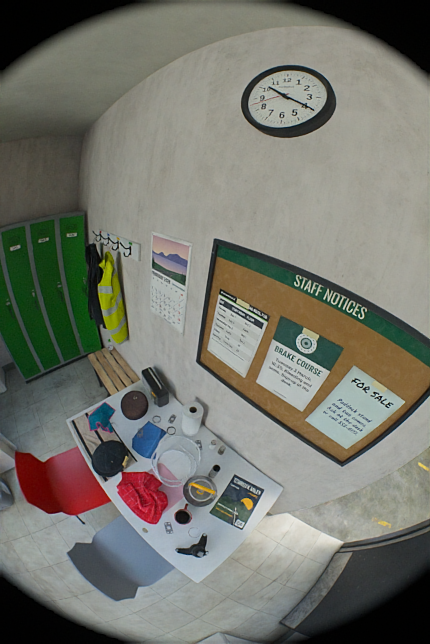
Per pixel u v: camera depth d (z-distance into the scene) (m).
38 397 1.601
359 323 0.413
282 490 0.815
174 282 0.865
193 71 0.356
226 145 0.469
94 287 1.436
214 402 0.984
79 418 0.979
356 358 0.441
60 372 1.981
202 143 0.516
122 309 1.342
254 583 0.552
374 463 0.446
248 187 0.491
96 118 0.904
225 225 0.594
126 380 1.639
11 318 1.309
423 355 0.300
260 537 0.944
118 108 0.716
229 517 0.676
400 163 0.201
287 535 0.939
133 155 0.776
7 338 1.324
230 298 0.678
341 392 0.495
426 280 0.263
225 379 0.847
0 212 0.992
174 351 1.080
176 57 0.321
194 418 0.942
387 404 0.393
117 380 1.616
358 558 0.416
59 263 1.539
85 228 1.628
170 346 1.092
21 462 0.578
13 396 1.460
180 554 0.478
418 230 0.242
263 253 0.543
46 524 0.606
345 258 0.394
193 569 0.412
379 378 0.402
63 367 2.056
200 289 0.774
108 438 0.933
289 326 0.558
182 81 0.409
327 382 0.522
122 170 0.885
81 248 1.587
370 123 0.193
